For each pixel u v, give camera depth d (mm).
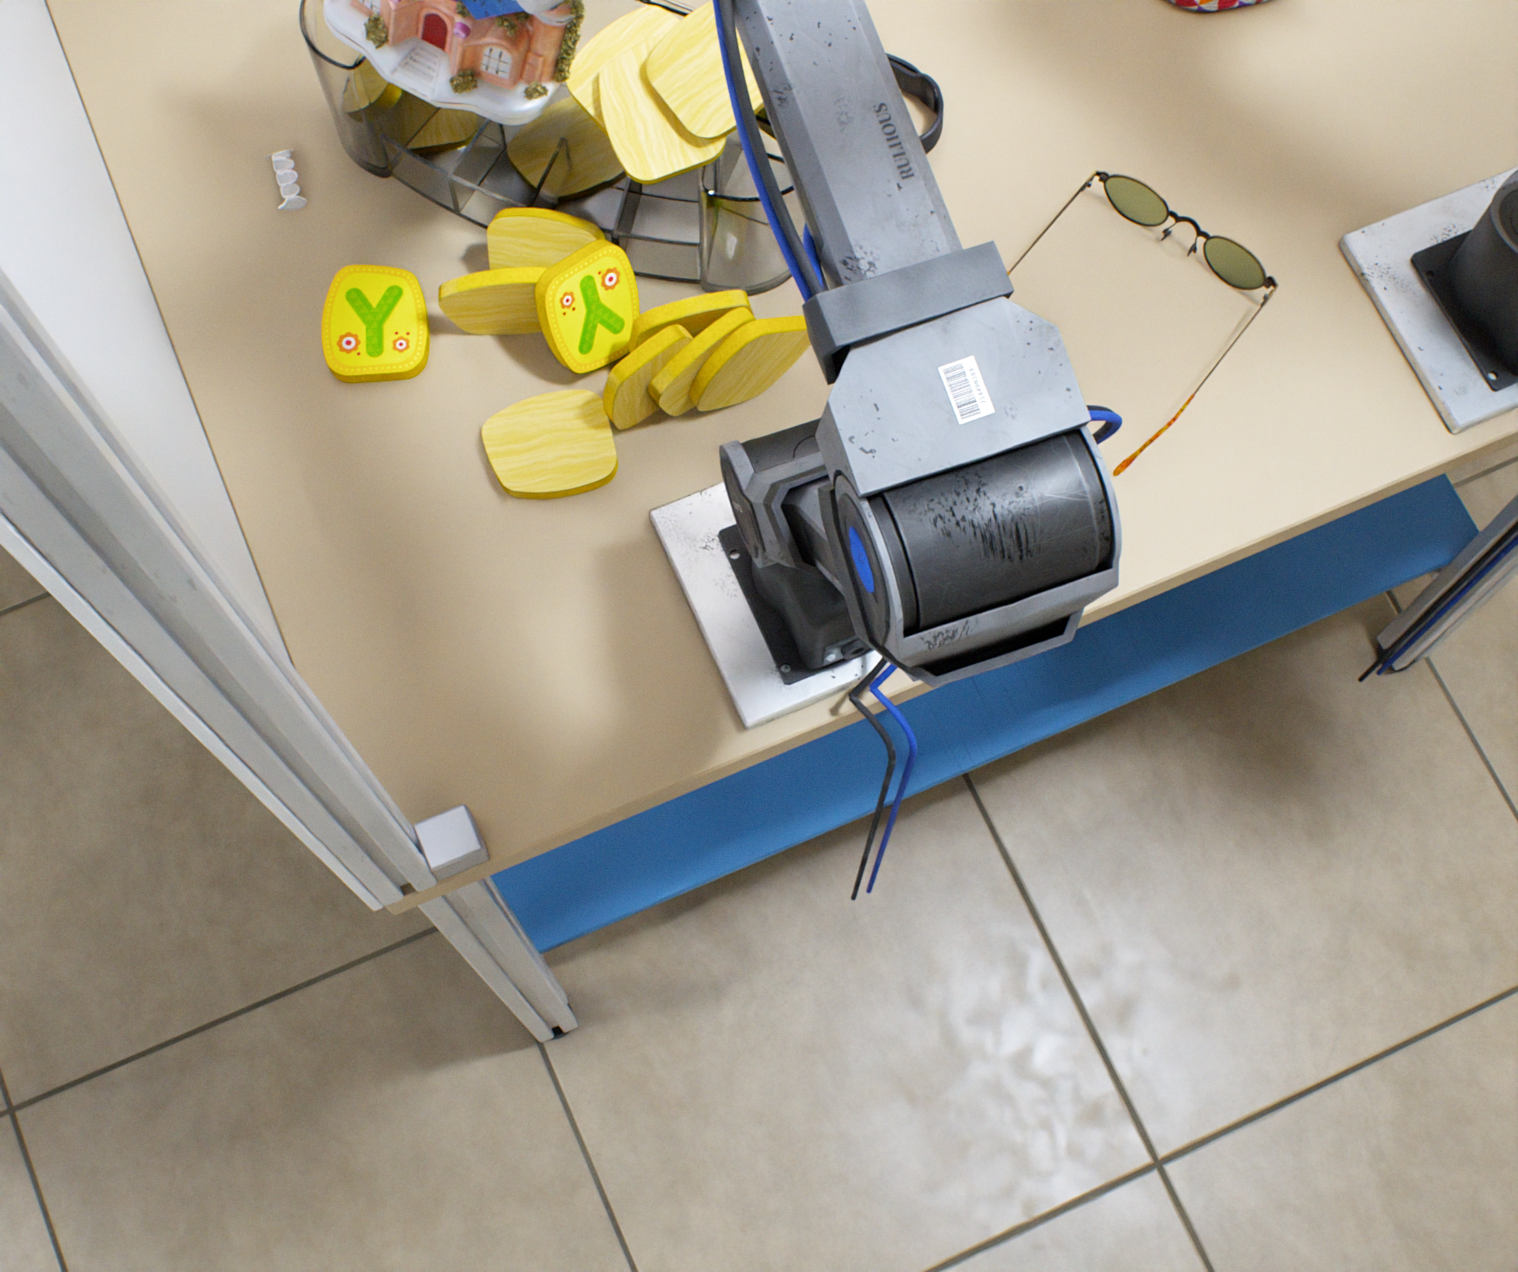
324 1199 1694
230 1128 1712
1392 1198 1698
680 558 1054
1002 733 1593
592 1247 1682
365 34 970
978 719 1597
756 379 1076
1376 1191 1700
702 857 1559
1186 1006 1751
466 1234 1685
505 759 1030
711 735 1035
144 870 1786
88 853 1791
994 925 1774
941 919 1776
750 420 1093
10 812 1802
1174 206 1139
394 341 1097
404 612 1056
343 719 1037
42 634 1858
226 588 626
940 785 1816
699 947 1767
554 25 929
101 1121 1713
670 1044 1739
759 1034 1742
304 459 1084
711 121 993
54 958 1759
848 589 684
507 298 1068
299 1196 1694
